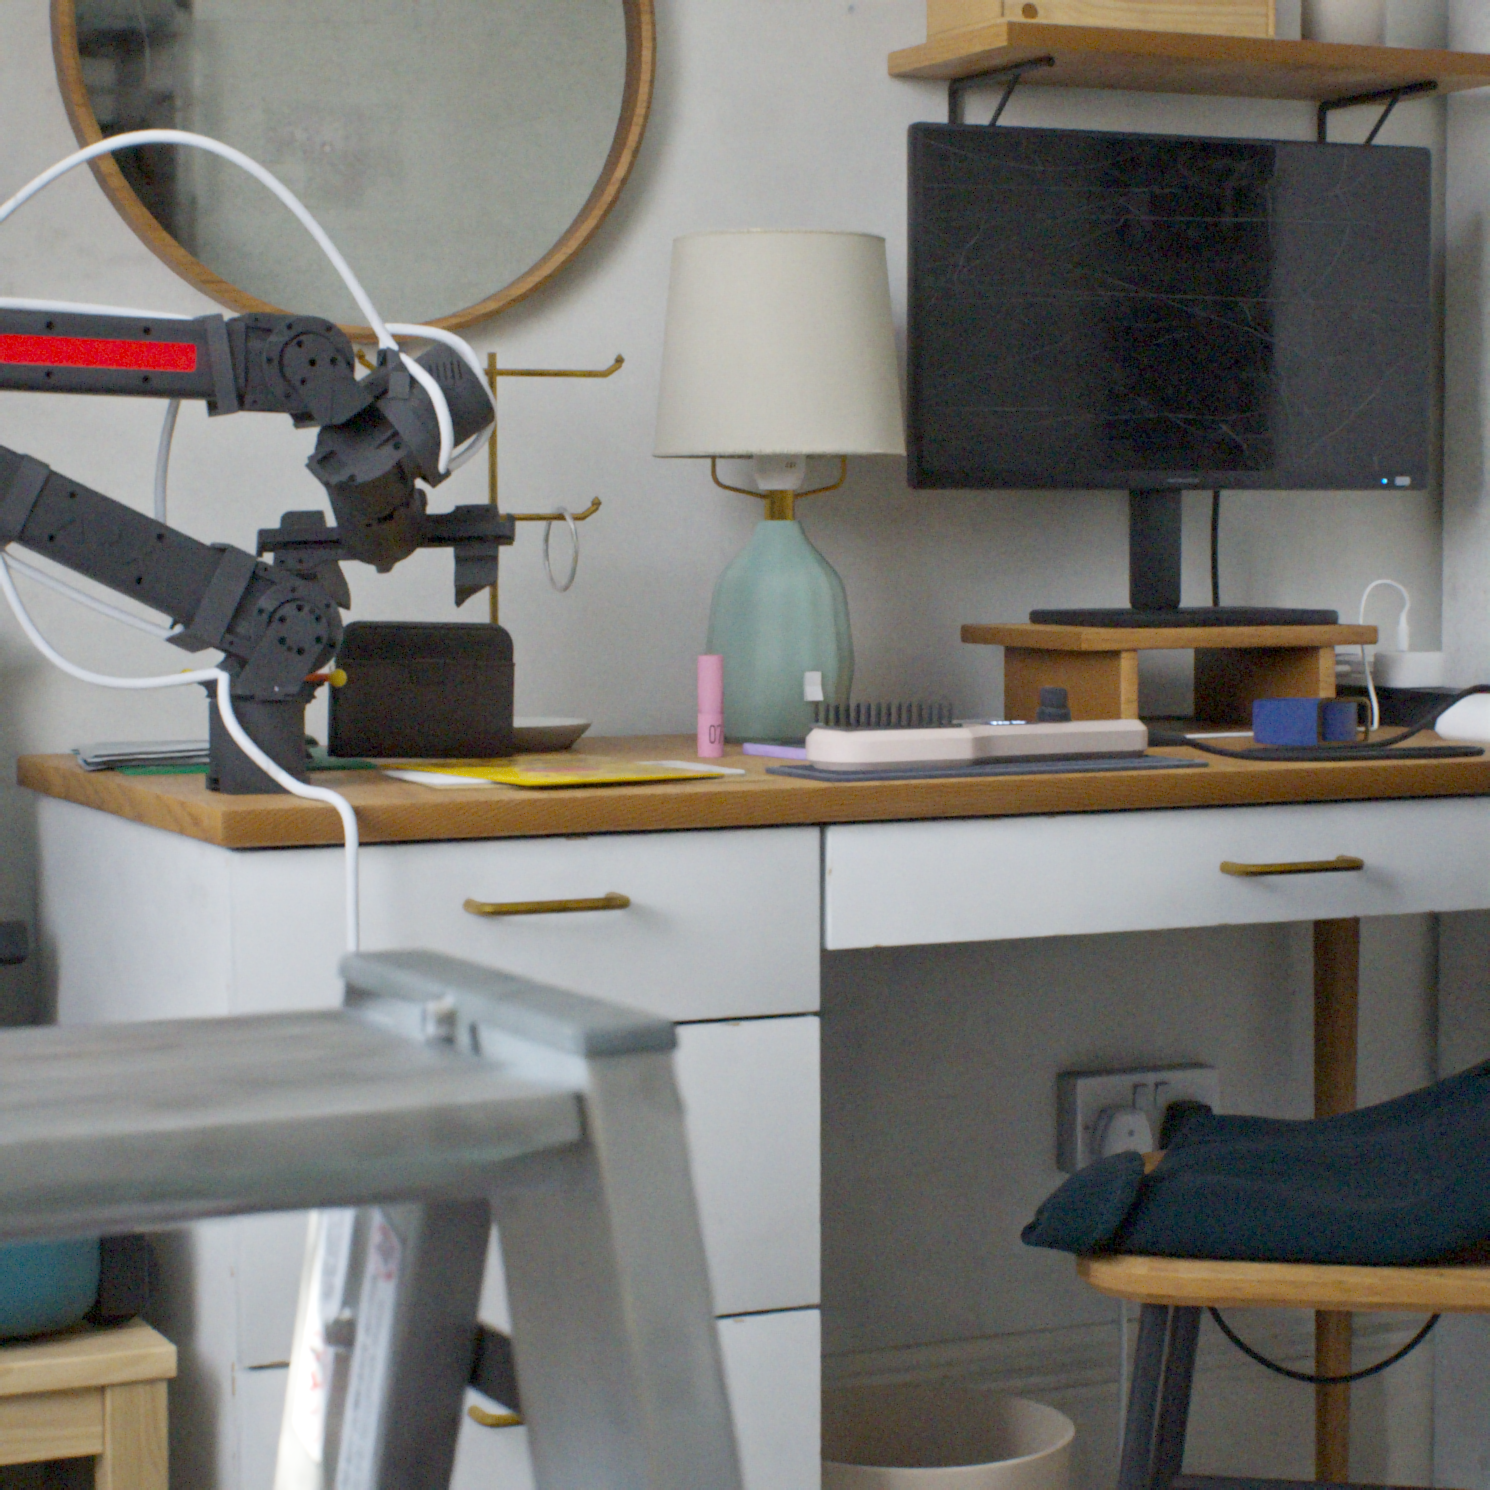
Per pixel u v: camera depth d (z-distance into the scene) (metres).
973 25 2.735
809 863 2.239
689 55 2.769
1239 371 2.825
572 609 2.753
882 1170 2.902
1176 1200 2.192
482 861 2.142
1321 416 2.861
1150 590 2.841
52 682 2.578
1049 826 2.314
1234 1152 2.372
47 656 2.151
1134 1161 2.210
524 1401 1.054
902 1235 2.914
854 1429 2.576
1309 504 3.047
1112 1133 2.929
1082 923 2.330
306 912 2.095
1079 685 2.743
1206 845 2.368
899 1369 2.909
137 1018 2.291
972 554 2.905
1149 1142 2.945
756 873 2.223
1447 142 3.056
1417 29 3.067
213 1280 2.142
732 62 2.785
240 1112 0.967
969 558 2.904
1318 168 2.845
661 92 2.760
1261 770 2.371
